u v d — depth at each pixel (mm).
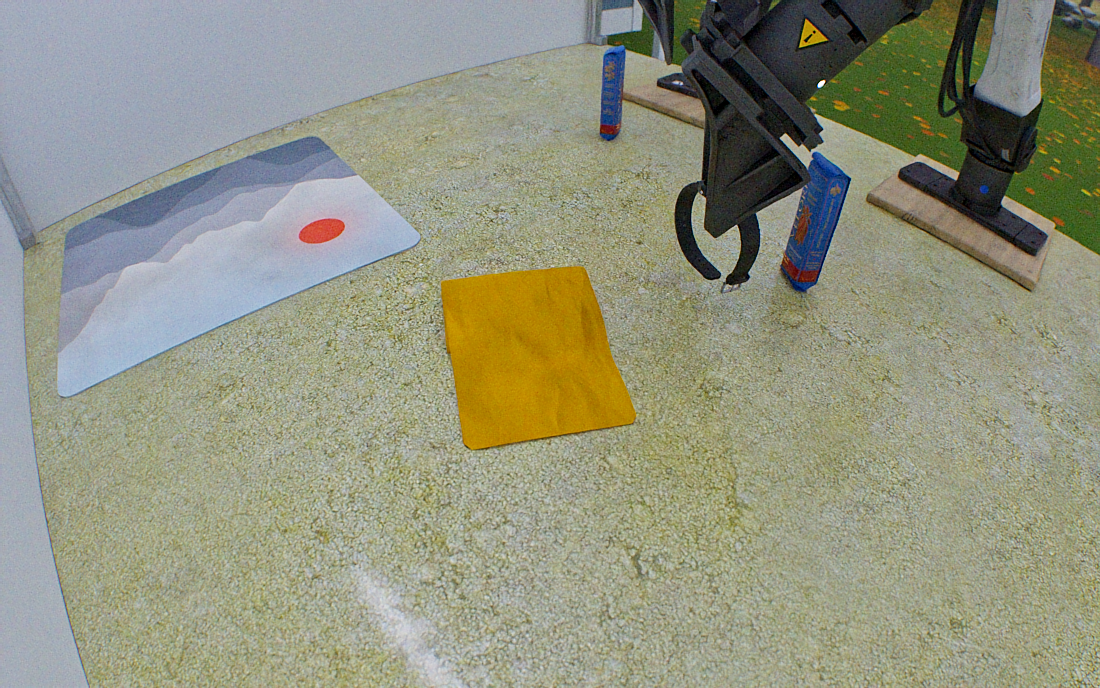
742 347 428
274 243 525
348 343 426
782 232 550
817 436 366
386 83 837
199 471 338
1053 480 331
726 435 368
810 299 473
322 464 347
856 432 368
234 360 412
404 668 260
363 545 308
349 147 688
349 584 291
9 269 456
